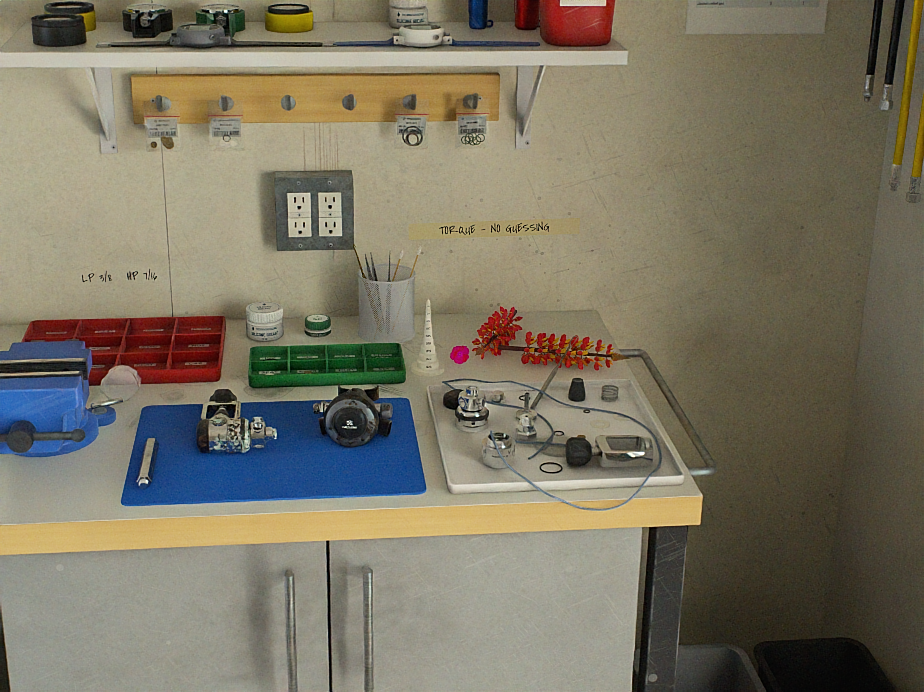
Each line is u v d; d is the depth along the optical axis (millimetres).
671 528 1749
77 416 1766
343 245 2158
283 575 1717
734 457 2422
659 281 2284
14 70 2045
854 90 2202
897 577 2242
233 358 2073
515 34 1997
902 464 2210
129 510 1645
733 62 2163
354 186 2167
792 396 2390
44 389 1648
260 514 1644
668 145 2200
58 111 2074
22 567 1672
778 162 2231
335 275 2217
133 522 1628
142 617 1716
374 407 1788
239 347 2113
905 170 2170
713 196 2240
